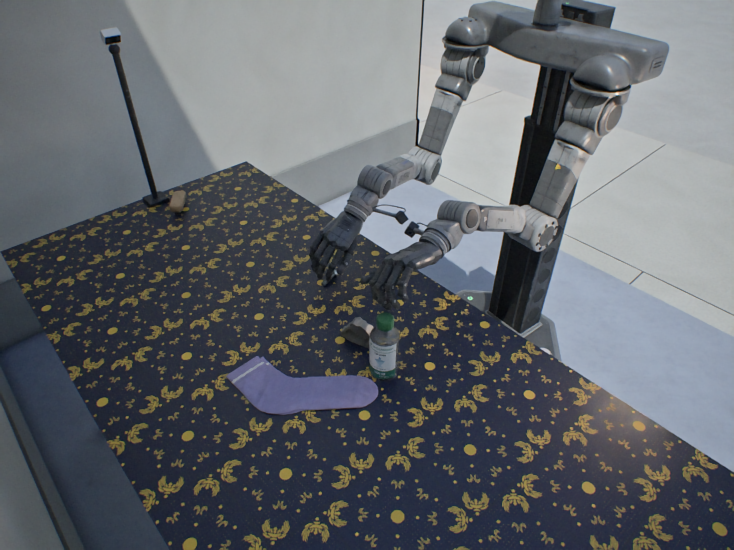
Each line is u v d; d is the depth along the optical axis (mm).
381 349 981
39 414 1957
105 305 1222
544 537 800
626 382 2067
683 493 852
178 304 1224
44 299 1239
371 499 851
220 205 1569
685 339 2248
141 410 989
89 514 1655
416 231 1109
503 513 831
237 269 1327
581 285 2537
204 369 1069
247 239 1430
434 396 1014
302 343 1125
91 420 1937
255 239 1430
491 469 891
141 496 854
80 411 1969
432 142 1492
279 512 834
